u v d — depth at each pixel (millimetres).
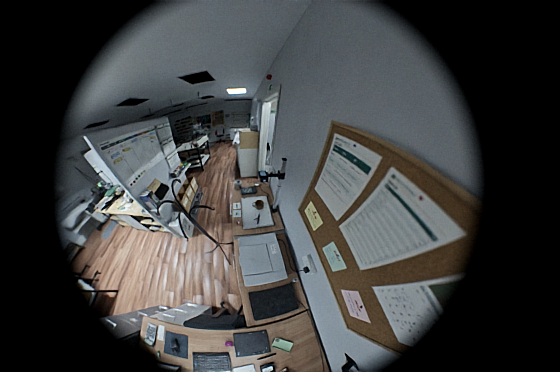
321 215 427
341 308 149
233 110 4738
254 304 371
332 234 341
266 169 3265
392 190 117
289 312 336
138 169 490
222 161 3492
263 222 962
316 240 451
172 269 723
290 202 821
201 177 2648
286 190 892
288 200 861
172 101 1497
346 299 153
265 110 1641
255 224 935
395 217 103
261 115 1712
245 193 1233
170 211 1088
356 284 150
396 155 99
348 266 215
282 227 948
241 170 2595
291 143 704
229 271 1025
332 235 340
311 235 502
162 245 935
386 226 124
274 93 870
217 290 742
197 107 3806
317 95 319
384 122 109
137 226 764
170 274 648
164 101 1217
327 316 192
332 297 230
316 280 391
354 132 209
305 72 315
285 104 674
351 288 160
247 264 562
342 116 242
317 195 459
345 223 279
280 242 872
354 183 246
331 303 216
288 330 214
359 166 219
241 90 2207
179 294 487
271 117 2387
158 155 820
